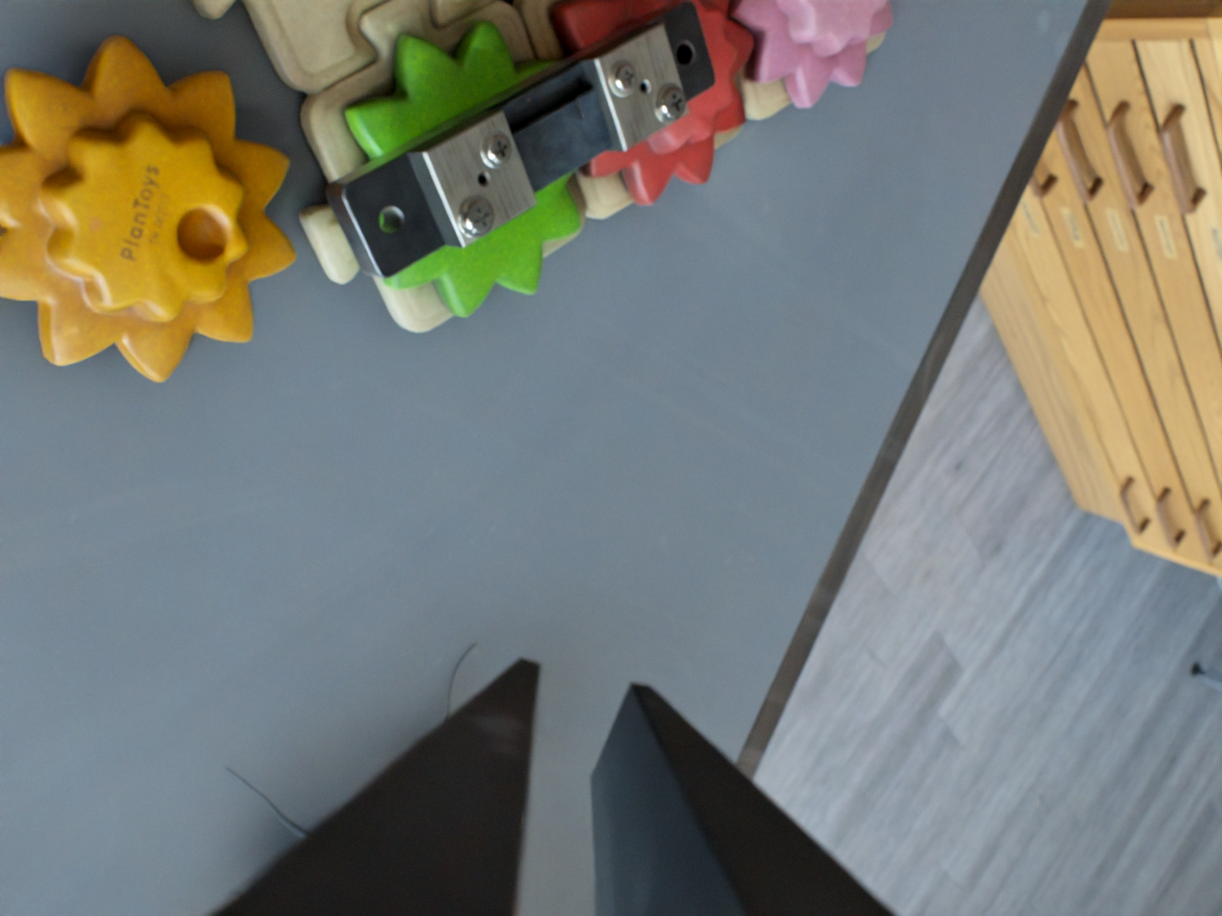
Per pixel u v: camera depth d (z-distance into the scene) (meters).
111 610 0.313
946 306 0.497
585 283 0.378
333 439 0.338
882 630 2.034
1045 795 2.588
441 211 0.288
